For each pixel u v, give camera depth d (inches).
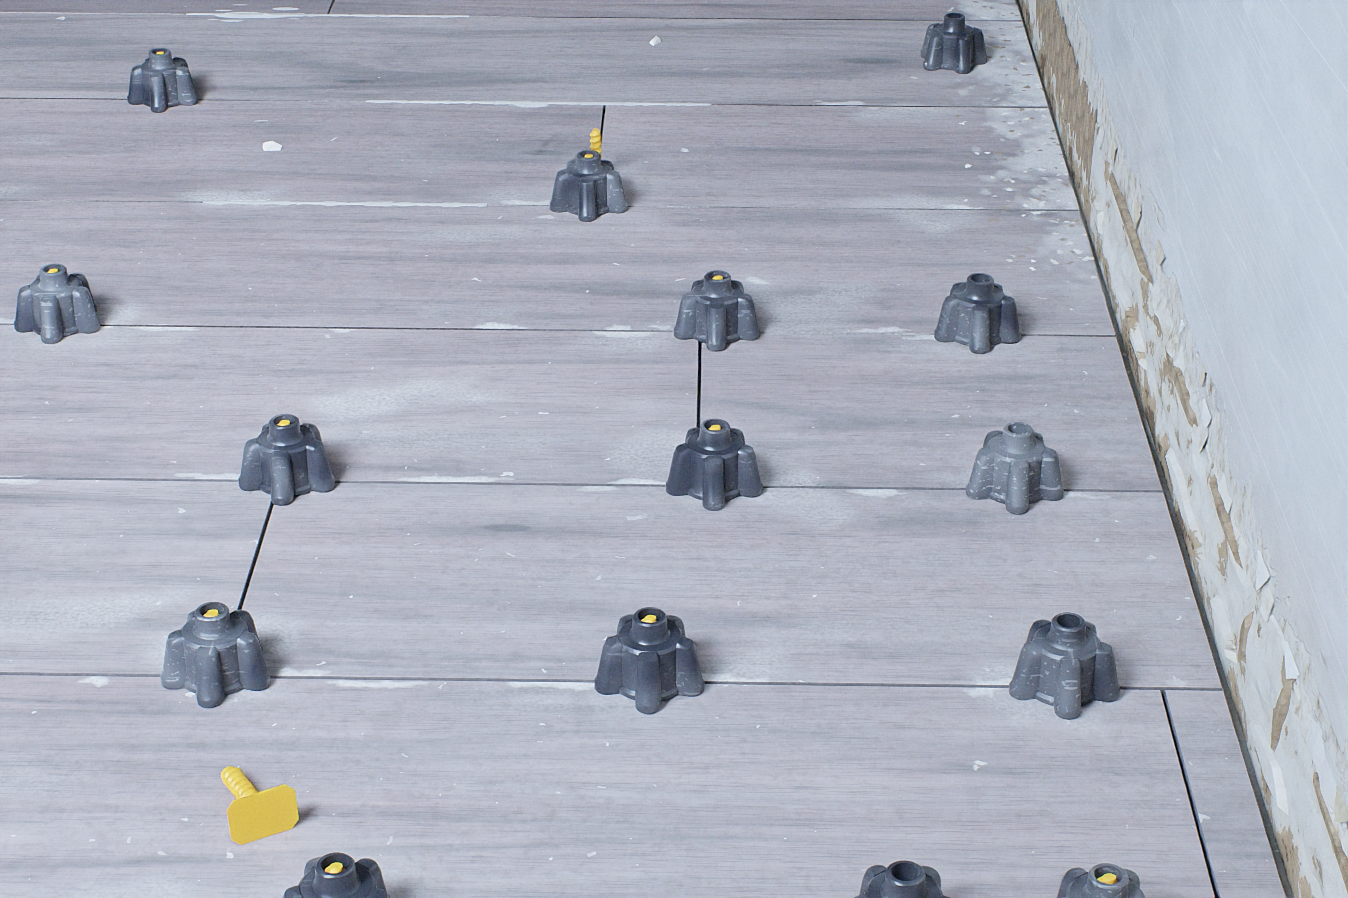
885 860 45.77
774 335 64.36
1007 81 80.14
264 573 54.31
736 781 47.84
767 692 50.42
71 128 76.53
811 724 49.46
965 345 63.88
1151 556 54.98
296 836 46.35
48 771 48.07
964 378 62.30
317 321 65.01
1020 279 67.30
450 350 63.59
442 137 75.96
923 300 66.17
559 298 66.23
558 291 66.60
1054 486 56.85
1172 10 58.69
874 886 43.29
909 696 50.31
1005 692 50.44
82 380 62.12
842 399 61.32
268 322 64.96
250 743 48.88
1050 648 49.71
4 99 78.62
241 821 45.95
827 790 47.60
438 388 61.79
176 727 49.34
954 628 52.47
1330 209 43.49
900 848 46.07
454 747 48.78
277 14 85.47
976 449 59.15
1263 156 48.82
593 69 81.01
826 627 52.49
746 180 73.13
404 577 54.17
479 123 76.95
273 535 55.69
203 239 69.45
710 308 63.22
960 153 74.93
